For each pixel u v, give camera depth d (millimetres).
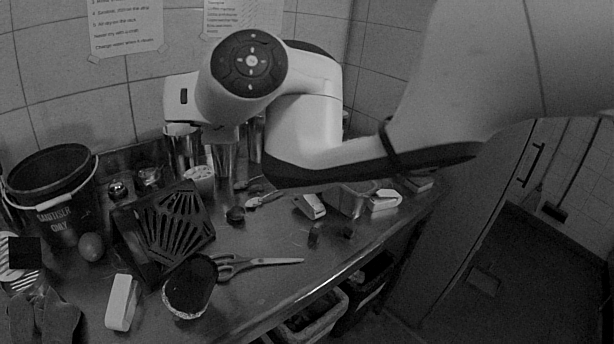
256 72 233
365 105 1184
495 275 1597
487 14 118
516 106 135
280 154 300
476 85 139
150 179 709
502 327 1279
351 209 700
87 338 349
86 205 522
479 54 130
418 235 1062
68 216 476
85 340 344
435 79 159
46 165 539
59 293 403
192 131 759
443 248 1076
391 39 982
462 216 974
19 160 525
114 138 711
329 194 744
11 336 260
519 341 1178
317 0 943
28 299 337
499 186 829
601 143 1506
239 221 675
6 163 498
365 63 1115
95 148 681
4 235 384
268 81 237
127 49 623
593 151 1581
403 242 1245
